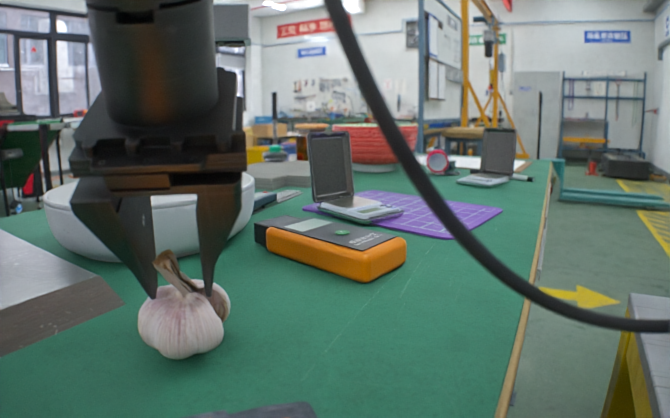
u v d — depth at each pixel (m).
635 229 3.118
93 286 0.287
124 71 0.158
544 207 0.596
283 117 10.170
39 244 0.416
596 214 3.647
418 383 0.202
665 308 0.338
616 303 1.879
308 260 0.366
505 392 0.195
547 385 1.315
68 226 0.344
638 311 0.338
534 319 1.793
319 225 0.403
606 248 2.699
